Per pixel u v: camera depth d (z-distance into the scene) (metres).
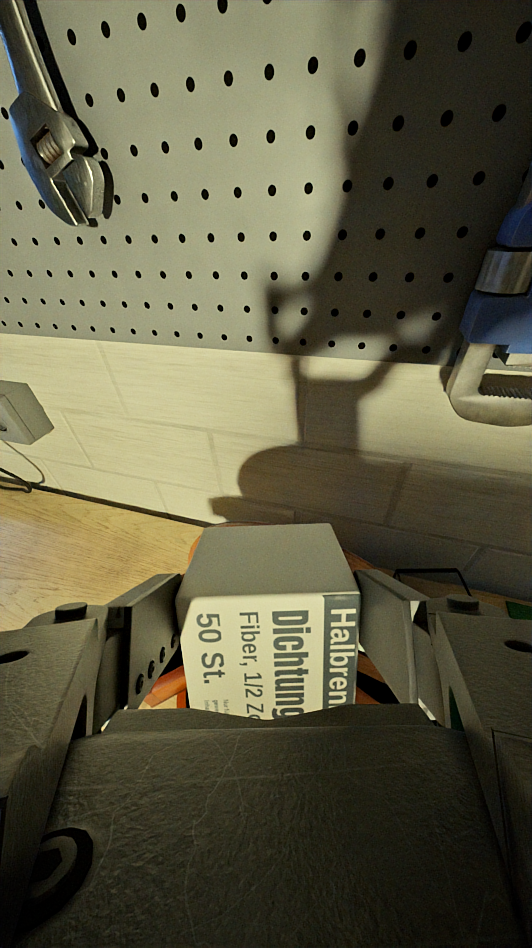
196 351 0.332
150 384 0.381
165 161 0.215
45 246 0.281
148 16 0.175
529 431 0.287
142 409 0.413
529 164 0.170
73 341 0.371
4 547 0.520
